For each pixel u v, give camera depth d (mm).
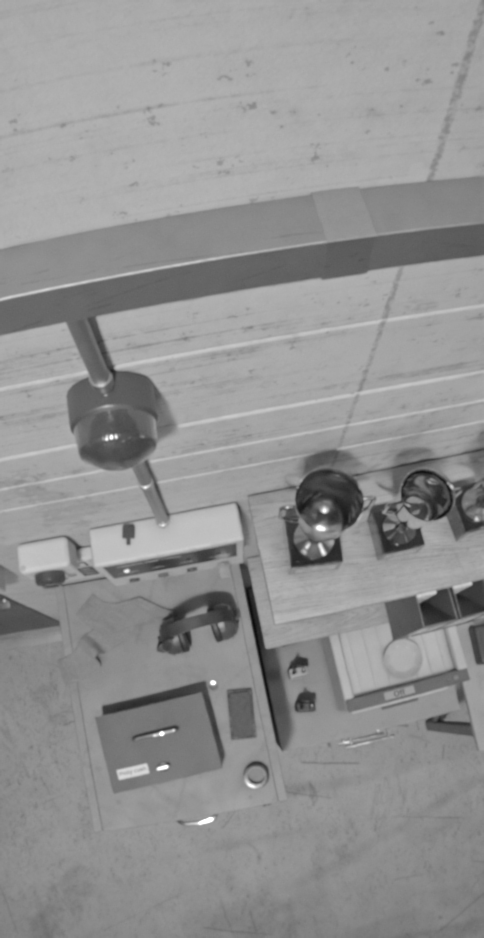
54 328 646
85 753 1537
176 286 532
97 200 497
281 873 2555
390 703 2044
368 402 969
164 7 352
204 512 1282
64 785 2688
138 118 430
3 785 2683
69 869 2558
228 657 1619
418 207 527
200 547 1261
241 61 401
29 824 2625
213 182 504
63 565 1262
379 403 981
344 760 2722
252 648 1626
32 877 2541
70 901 2506
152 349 722
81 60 376
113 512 1217
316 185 528
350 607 1188
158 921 2480
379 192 532
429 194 532
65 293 510
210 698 1585
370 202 528
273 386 865
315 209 525
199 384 820
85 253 512
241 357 777
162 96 416
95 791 1506
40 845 2593
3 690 2830
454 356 883
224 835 2616
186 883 2542
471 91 452
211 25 370
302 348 785
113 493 1121
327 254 527
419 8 377
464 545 1224
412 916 2471
